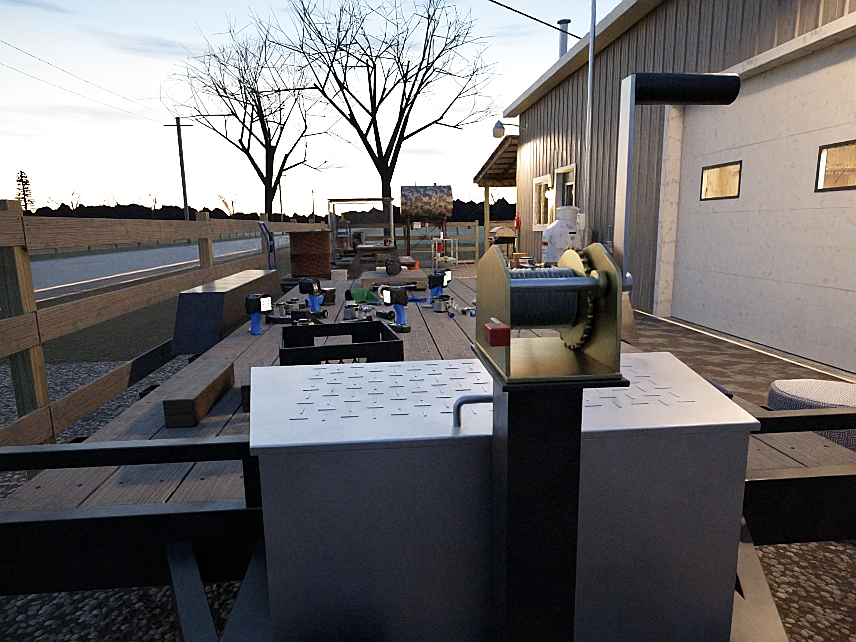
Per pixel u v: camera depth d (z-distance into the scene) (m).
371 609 0.733
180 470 1.323
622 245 0.509
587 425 0.719
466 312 3.615
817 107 4.221
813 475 1.236
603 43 7.529
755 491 1.223
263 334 2.987
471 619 0.748
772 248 4.752
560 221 8.185
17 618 1.609
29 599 1.691
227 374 1.948
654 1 6.117
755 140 4.923
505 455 0.573
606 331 0.521
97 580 1.132
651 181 6.523
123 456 1.095
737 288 5.235
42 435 2.233
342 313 3.664
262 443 0.678
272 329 3.129
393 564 0.723
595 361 0.544
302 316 3.044
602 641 0.772
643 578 0.759
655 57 6.341
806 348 4.405
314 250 7.500
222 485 1.244
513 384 0.490
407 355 2.453
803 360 4.377
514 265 11.126
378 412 0.783
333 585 0.722
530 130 11.537
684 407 0.782
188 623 0.897
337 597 0.725
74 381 4.130
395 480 0.702
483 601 0.745
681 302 6.222
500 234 11.885
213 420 1.663
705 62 5.386
